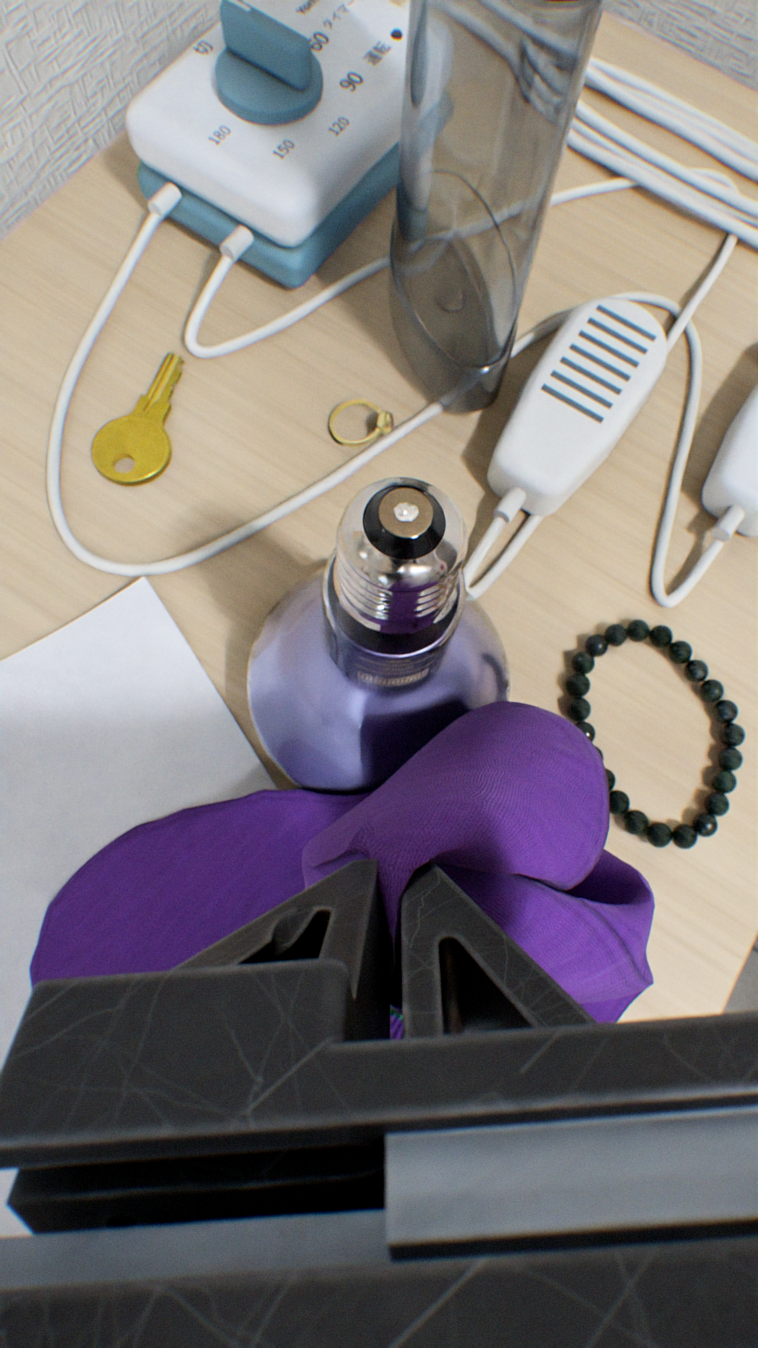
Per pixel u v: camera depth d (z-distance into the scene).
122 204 0.309
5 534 0.264
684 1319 0.053
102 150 0.317
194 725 0.249
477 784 0.144
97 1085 0.070
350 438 0.286
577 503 0.286
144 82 0.334
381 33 0.290
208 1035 0.073
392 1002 0.121
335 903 0.108
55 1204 0.073
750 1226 0.060
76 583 0.261
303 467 0.281
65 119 0.311
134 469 0.272
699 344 0.307
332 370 0.294
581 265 0.319
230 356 0.292
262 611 0.263
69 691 0.248
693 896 0.247
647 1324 0.053
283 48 0.257
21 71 0.284
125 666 0.253
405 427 0.285
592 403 0.272
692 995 0.238
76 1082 0.070
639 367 0.279
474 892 0.138
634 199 0.333
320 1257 0.065
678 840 0.245
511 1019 0.103
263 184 0.266
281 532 0.272
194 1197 0.073
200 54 0.279
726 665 0.271
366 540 0.150
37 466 0.272
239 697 0.254
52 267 0.298
